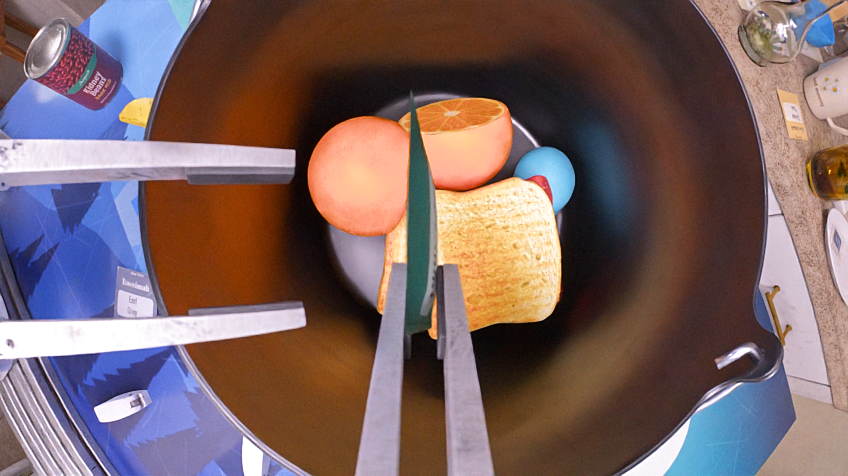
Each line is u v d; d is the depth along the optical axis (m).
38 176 0.067
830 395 0.397
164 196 0.145
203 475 0.322
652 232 0.254
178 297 0.138
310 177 0.279
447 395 0.093
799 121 0.359
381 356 0.096
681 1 0.168
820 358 0.407
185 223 0.159
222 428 0.331
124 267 0.333
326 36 0.235
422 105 0.372
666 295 0.221
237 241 0.201
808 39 0.377
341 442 0.158
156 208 0.138
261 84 0.211
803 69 0.382
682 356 0.182
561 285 0.318
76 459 0.266
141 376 0.325
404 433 0.186
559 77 0.294
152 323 0.077
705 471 0.379
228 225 0.195
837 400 0.378
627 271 0.269
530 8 0.244
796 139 0.363
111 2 0.349
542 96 0.326
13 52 0.608
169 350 0.332
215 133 0.183
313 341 0.225
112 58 0.324
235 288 0.183
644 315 0.229
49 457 0.260
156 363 0.329
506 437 0.191
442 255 0.269
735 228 0.183
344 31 0.243
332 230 0.354
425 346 0.325
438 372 0.276
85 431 0.300
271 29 0.191
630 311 0.244
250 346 0.168
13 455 0.935
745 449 0.388
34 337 0.058
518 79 0.325
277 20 0.191
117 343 0.071
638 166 0.268
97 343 0.068
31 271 0.314
